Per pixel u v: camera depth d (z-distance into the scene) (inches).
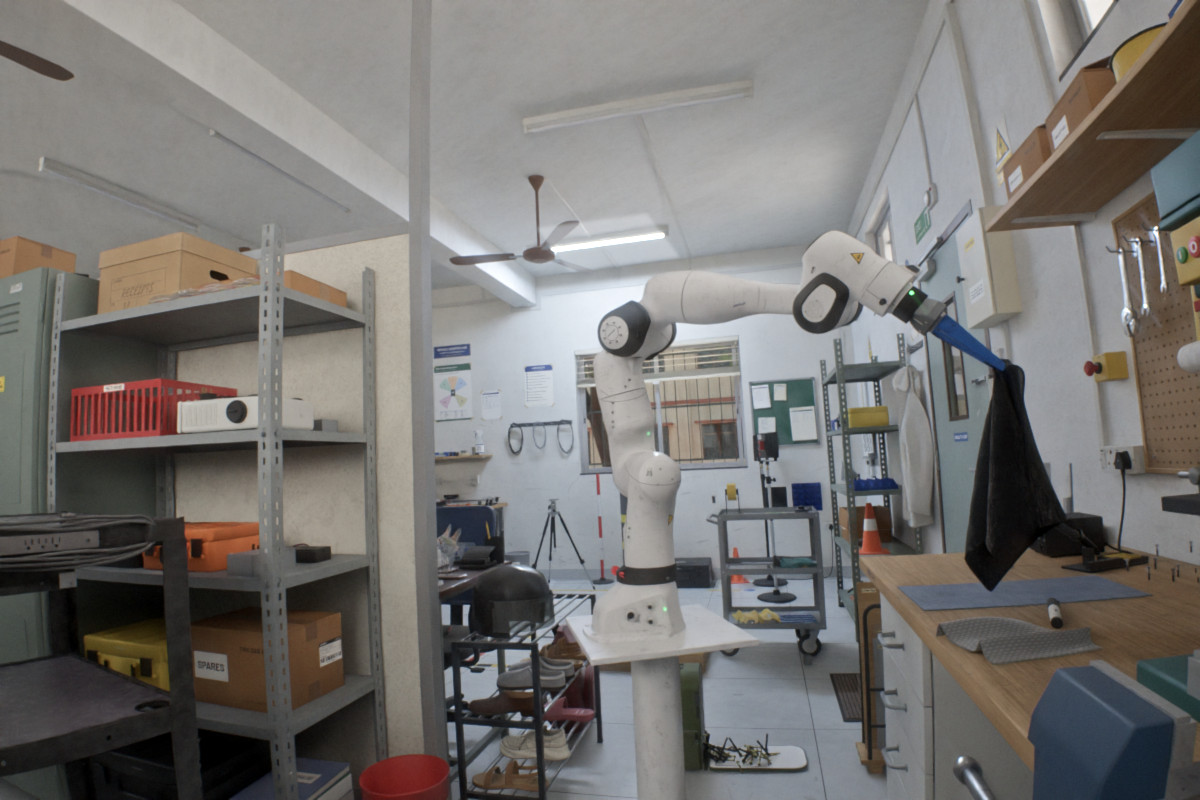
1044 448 74.69
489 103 127.13
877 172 156.45
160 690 48.73
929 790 42.91
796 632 142.71
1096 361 56.97
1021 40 68.06
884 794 74.20
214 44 96.32
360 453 78.09
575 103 129.01
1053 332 70.05
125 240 181.78
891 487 142.59
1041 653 30.05
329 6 94.50
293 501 79.94
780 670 124.59
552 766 88.72
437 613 75.53
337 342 80.33
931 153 110.09
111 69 85.60
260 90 107.26
